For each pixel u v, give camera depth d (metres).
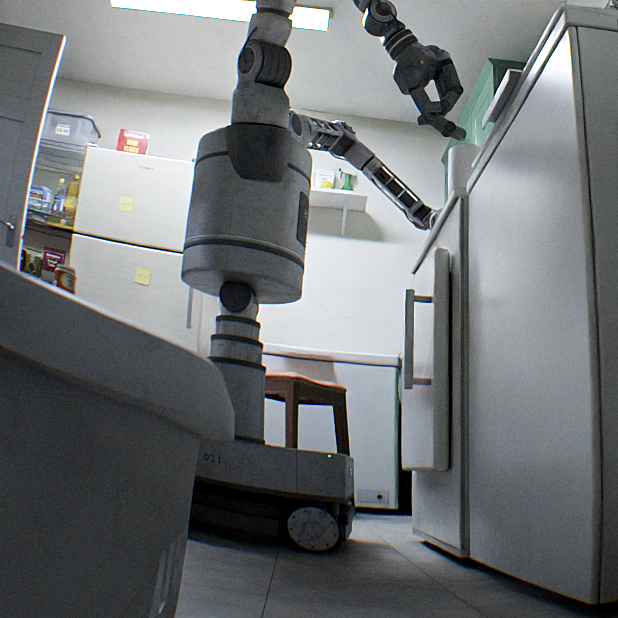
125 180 3.308
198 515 1.309
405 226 4.379
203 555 0.982
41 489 0.111
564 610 0.759
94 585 0.120
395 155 4.595
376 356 3.355
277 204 1.877
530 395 1.065
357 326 4.003
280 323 3.898
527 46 4.000
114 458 0.137
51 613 0.110
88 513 0.122
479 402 1.357
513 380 1.161
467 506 1.343
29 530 0.107
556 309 1.011
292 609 0.692
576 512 0.804
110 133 4.169
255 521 1.333
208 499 1.333
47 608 0.109
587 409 0.843
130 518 0.140
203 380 0.160
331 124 2.722
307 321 3.945
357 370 3.300
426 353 1.670
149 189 3.323
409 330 1.626
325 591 0.861
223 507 1.330
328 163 4.459
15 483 0.106
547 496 0.914
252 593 0.748
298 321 3.931
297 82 4.308
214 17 3.730
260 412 1.688
